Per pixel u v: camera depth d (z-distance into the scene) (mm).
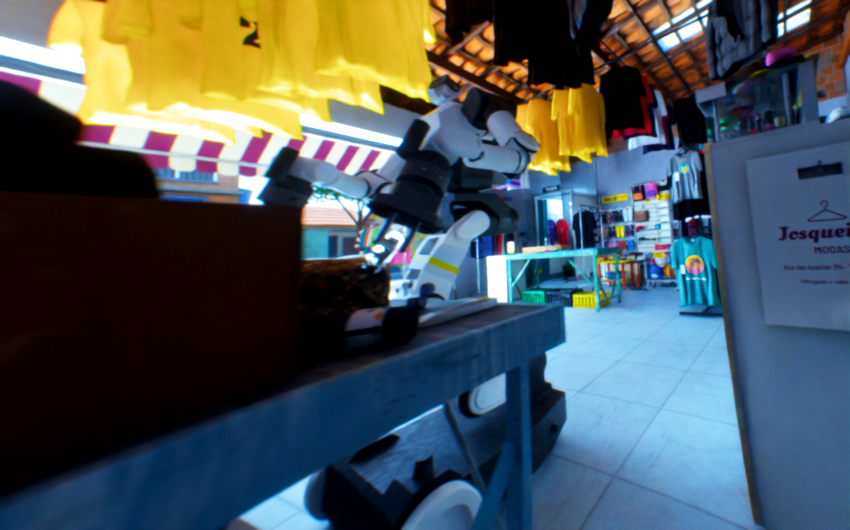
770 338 795
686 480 1053
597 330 2856
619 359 2110
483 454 981
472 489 854
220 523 265
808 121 780
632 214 7465
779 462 781
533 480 1103
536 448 1094
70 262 252
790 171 766
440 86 1197
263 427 278
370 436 331
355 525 887
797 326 720
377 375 339
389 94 4807
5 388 238
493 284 4547
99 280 258
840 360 730
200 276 289
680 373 1829
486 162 814
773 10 1852
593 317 3378
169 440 251
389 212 599
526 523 563
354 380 323
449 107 1102
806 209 747
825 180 732
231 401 298
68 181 278
